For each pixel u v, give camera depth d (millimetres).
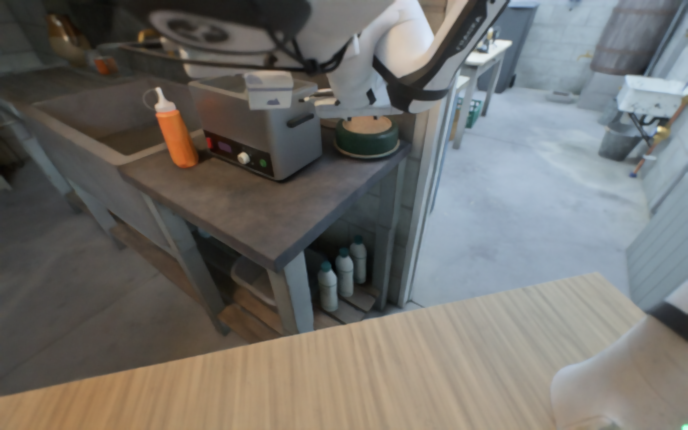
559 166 2500
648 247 1486
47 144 1177
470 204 2079
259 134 646
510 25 3591
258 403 378
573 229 1869
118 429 356
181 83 1428
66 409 373
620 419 287
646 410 271
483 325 463
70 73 1601
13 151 2496
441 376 403
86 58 1574
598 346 436
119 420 363
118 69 1599
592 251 1717
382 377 402
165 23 157
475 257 1682
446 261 1658
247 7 149
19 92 1330
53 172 1826
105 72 1551
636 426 279
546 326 461
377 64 461
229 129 702
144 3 140
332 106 622
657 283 1290
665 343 252
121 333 1323
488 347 435
